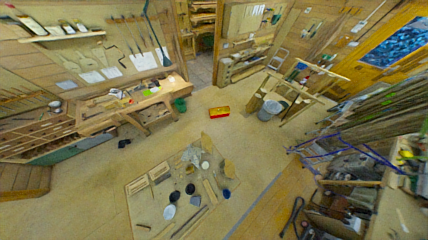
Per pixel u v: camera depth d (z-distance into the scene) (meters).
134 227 0.842
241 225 1.425
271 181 1.743
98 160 1.857
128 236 1.342
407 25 1.802
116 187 1.635
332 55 2.595
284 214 1.506
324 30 2.484
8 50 1.005
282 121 2.492
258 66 3.695
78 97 1.526
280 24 2.993
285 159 1.964
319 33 2.561
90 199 1.545
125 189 0.984
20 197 1.379
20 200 1.529
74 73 1.321
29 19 0.907
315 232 1.270
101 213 1.461
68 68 1.245
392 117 1.030
